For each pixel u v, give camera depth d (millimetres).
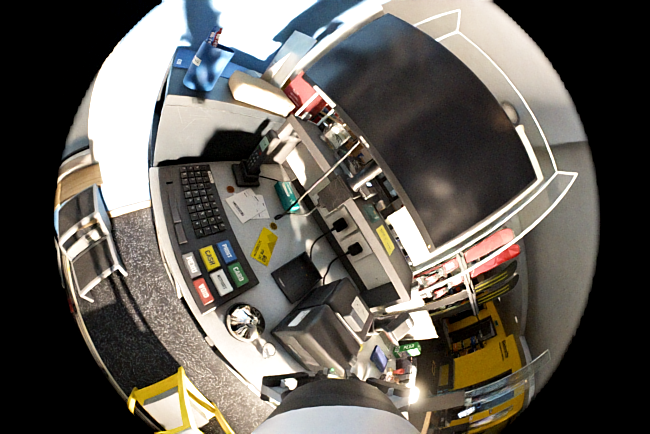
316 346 227
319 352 227
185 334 559
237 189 423
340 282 370
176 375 310
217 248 291
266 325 298
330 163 418
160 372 282
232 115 299
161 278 609
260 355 246
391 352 539
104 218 277
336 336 263
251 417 446
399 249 504
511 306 1976
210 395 408
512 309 1903
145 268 542
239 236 365
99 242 237
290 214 543
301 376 114
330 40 670
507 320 2270
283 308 353
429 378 2162
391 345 566
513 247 581
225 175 409
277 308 342
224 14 161
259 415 489
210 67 170
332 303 305
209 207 309
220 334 217
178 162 292
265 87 332
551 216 582
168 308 561
